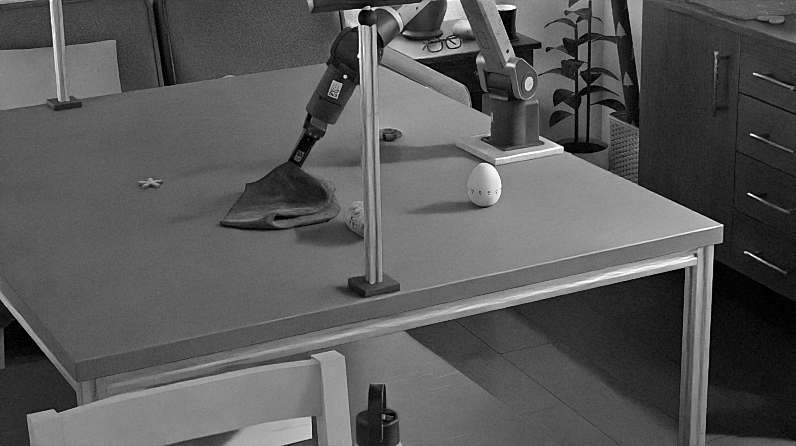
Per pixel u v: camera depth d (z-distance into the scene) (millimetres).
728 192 4424
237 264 2714
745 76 4277
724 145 4408
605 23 5650
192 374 2470
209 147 3317
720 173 4444
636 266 2807
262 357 2516
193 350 2448
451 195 3016
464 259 2716
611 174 3111
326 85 2873
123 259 2744
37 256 2765
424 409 3530
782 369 4229
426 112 3521
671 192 4671
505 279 2669
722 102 4385
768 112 4214
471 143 3262
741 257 4417
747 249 4387
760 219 4315
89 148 3327
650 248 2787
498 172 3135
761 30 4179
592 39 5319
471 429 3439
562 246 2763
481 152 3209
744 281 4788
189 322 2493
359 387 3637
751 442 3861
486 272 2661
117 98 3671
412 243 2789
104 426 2079
